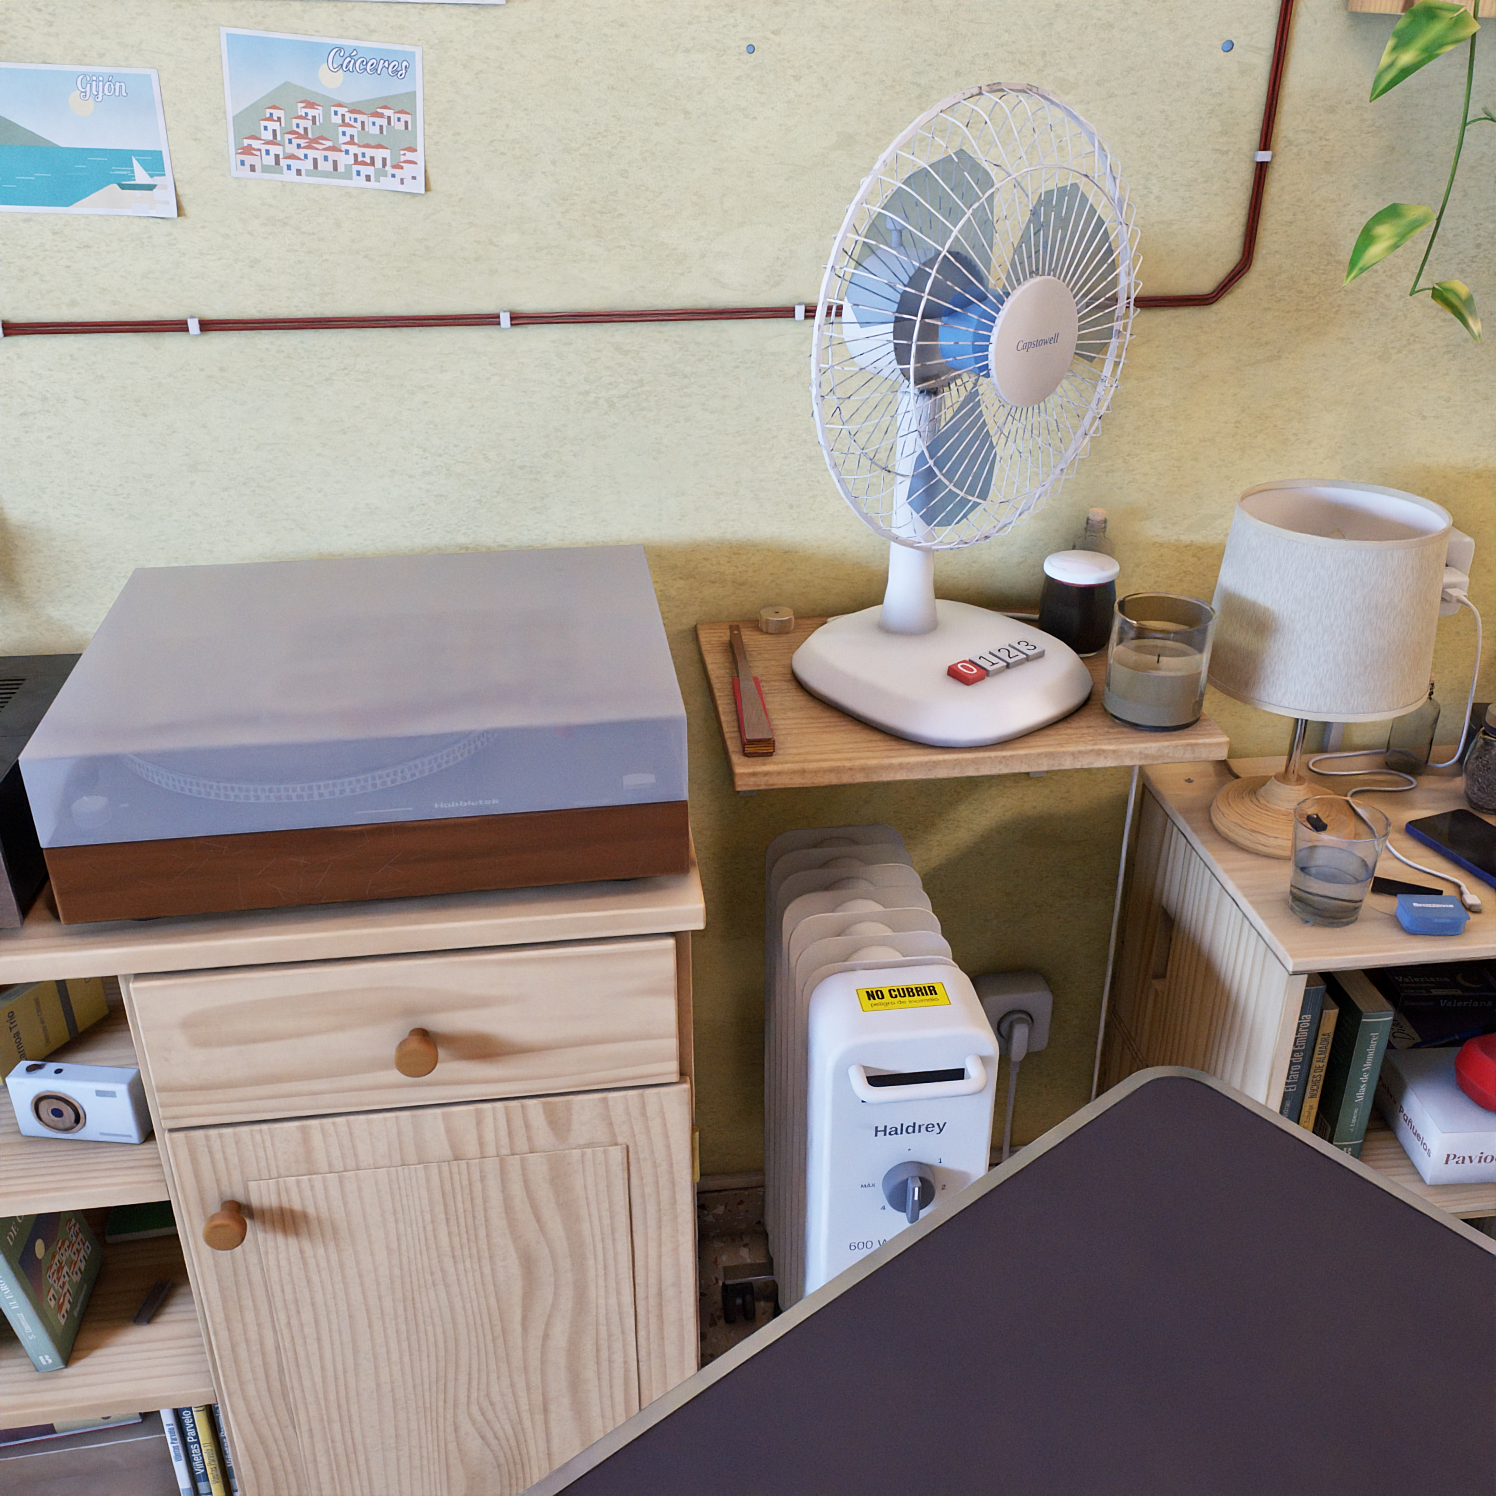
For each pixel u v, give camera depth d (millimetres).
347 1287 1156
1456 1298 782
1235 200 1291
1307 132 1273
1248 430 1390
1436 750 1517
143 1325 1271
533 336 1263
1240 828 1343
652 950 1052
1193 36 1225
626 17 1162
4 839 993
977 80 1218
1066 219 1278
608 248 1238
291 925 1023
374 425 1279
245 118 1159
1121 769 1544
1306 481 1313
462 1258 1159
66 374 1227
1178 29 1221
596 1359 1230
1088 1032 1702
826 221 1252
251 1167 1092
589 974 1054
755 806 1505
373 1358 1195
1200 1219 829
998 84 1046
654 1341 1232
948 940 1615
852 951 1248
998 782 1531
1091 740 1184
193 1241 1116
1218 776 1467
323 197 1192
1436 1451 702
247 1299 1150
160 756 1023
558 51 1167
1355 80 1259
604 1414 1261
